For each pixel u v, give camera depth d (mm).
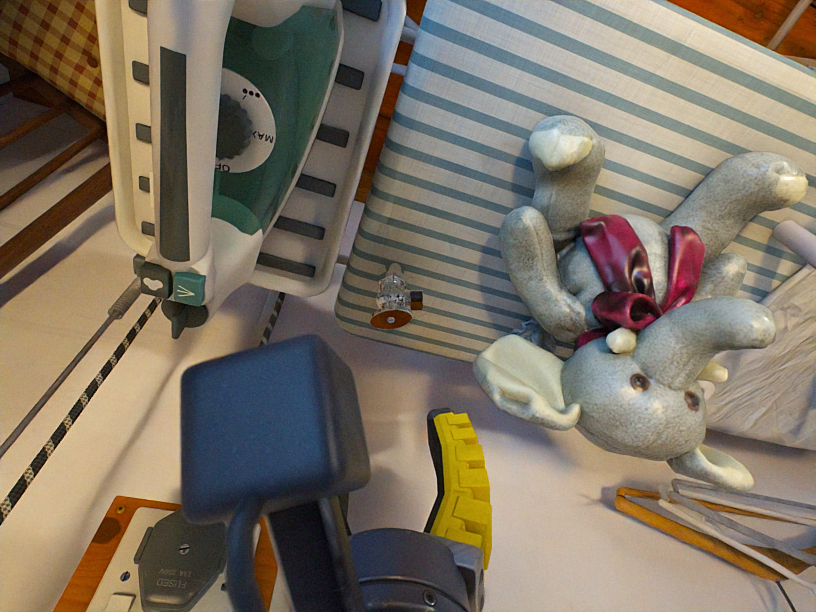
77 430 485
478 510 150
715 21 1018
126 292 388
